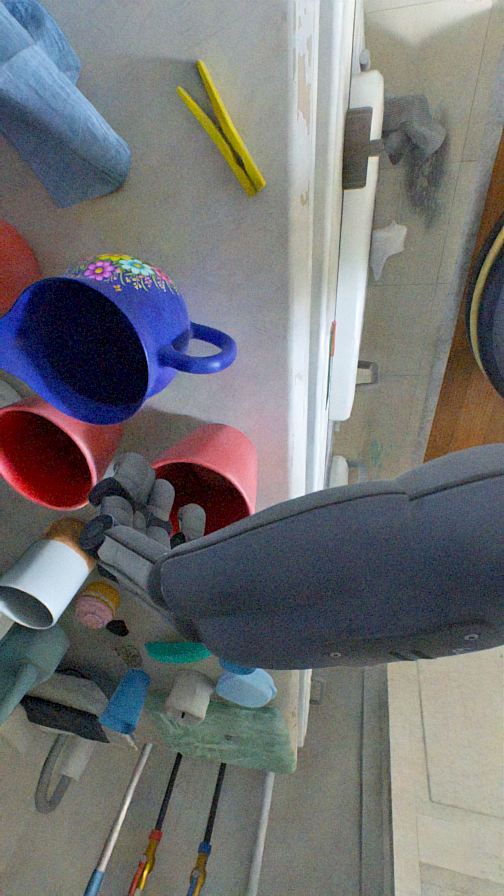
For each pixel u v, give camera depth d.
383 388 1.234
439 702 1.098
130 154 0.297
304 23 0.244
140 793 1.159
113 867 1.036
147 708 0.880
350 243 0.523
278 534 0.090
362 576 0.085
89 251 0.344
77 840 1.085
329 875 0.995
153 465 0.349
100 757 1.241
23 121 0.275
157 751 1.242
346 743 1.222
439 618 0.084
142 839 1.077
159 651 0.684
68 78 0.274
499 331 0.855
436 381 1.187
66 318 0.328
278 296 0.334
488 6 0.758
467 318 0.988
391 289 1.070
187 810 1.119
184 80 0.266
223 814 1.107
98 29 0.260
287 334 0.351
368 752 1.152
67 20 0.261
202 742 0.925
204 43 0.254
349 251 0.528
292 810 1.102
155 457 0.465
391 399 1.249
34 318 0.283
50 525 0.544
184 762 1.213
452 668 1.173
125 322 0.370
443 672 1.163
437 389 1.201
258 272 0.326
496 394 1.177
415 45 0.806
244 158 0.276
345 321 0.581
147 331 0.270
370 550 0.082
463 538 0.076
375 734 1.187
